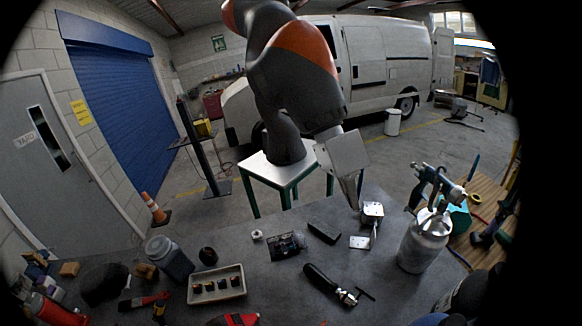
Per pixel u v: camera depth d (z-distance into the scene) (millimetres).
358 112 2665
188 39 4961
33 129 769
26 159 697
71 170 1103
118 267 475
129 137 2301
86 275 424
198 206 2178
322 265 413
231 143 2639
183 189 2609
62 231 879
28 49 631
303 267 401
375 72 2326
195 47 5141
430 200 272
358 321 275
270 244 500
